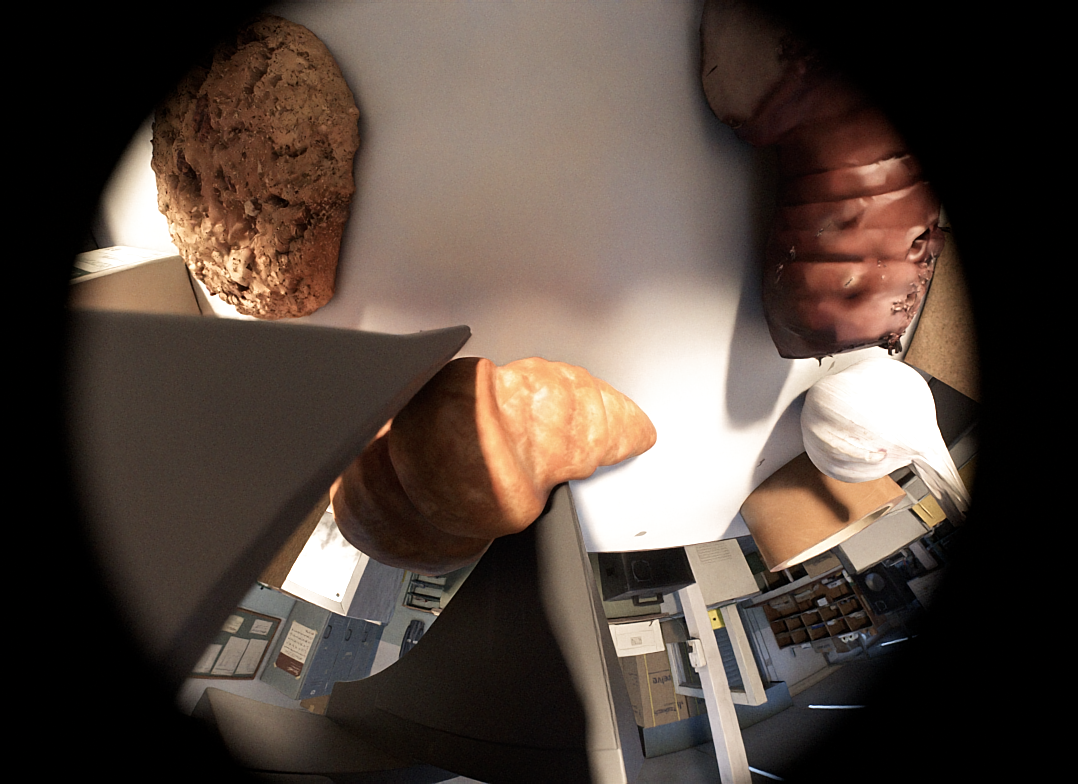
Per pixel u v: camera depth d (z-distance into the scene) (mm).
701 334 62
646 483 109
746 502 120
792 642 1615
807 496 80
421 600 2724
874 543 467
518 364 57
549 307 62
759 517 106
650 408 80
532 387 52
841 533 83
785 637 1752
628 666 1509
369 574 380
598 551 171
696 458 96
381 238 52
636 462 99
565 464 53
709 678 593
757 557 2573
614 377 74
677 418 82
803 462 89
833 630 1157
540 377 53
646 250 51
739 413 79
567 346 69
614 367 72
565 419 51
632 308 60
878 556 426
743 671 690
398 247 54
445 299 63
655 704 1098
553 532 60
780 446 90
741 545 2342
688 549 1369
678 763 830
